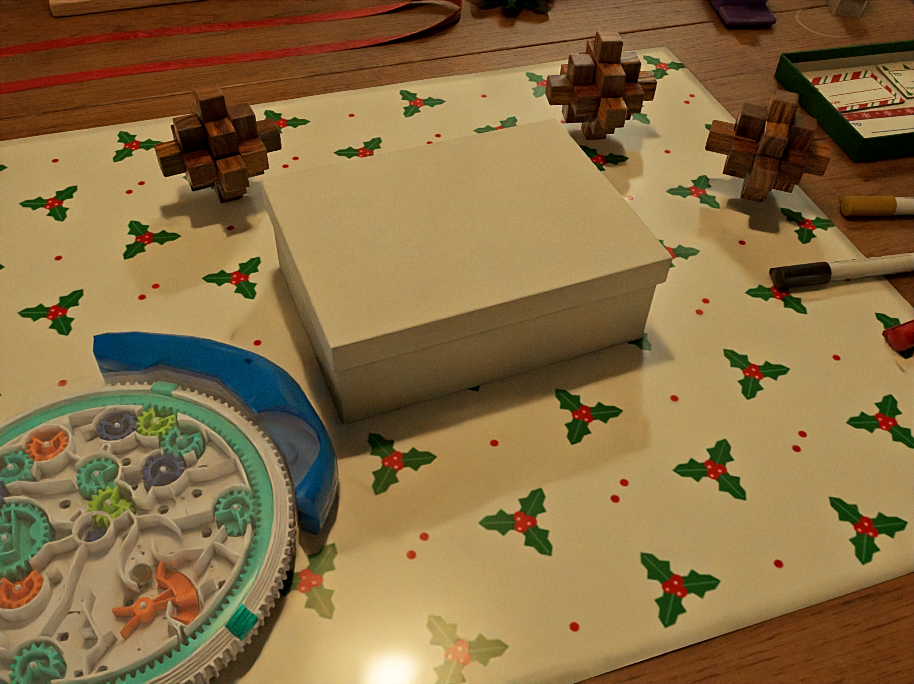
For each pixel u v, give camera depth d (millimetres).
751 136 600
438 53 761
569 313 491
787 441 487
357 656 396
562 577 426
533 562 431
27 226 588
